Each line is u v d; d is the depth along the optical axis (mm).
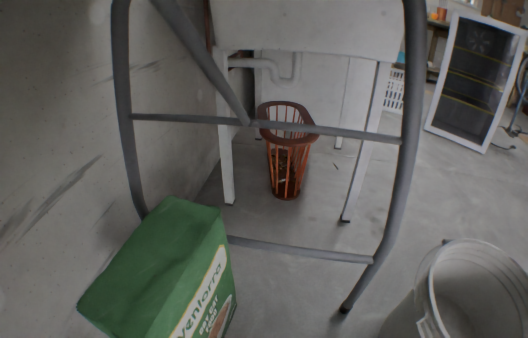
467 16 900
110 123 431
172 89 642
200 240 305
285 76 1218
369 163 1102
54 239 317
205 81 851
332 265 663
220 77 177
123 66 279
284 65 1183
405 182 283
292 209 859
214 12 499
